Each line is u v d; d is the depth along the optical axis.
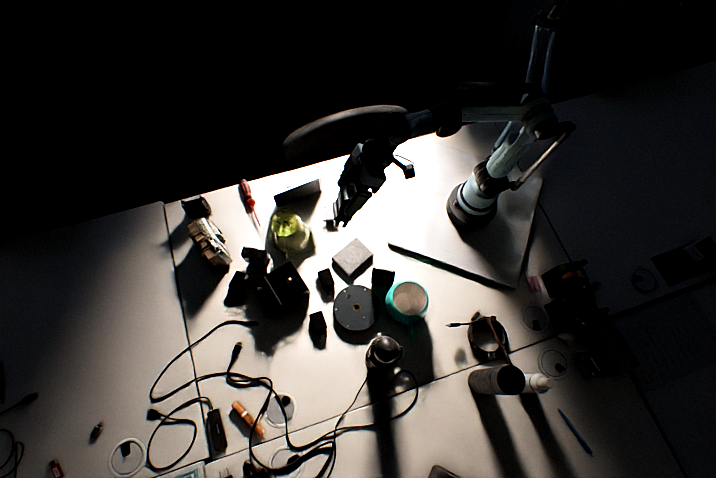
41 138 2.153
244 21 2.531
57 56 2.241
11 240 1.182
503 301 1.194
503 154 0.961
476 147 1.389
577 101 1.489
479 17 2.646
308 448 1.014
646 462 1.040
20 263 1.159
